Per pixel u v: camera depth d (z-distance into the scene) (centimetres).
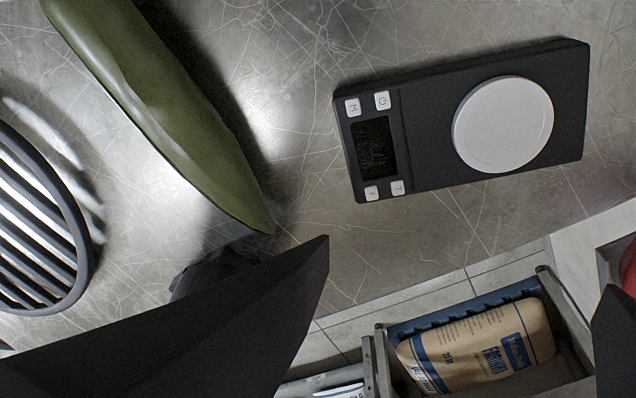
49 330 29.4
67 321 28.5
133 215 22.6
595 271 86.9
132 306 27.0
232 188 18.2
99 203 22.3
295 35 17.0
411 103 17.0
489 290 144.2
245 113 19.0
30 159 18.8
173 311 5.1
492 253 23.1
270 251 23.6
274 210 22.0
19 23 16.8
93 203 22.3
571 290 118.2
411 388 176.4
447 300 147.7
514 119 16.6
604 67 16.9
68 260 24.9
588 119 18.3
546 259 135.3
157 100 15.2
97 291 26.4
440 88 16.6
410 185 19.2
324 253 7.9
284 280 6.2
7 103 19.0
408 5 16.1
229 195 18.3
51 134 20.0
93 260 23.1
